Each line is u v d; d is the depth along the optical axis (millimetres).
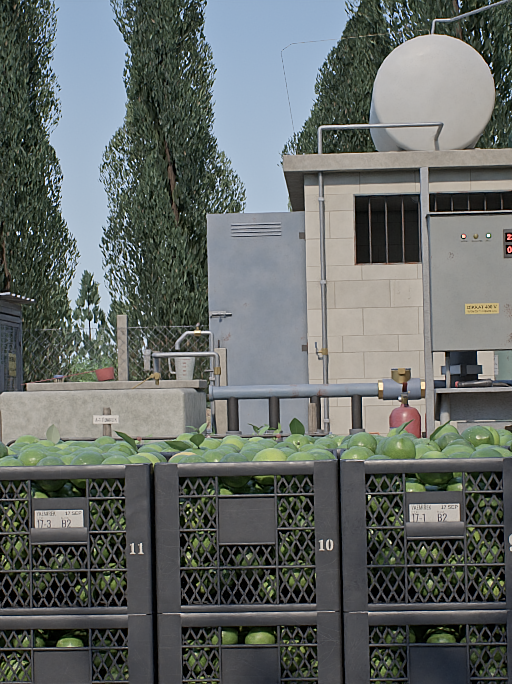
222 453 2984
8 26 16423
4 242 16631
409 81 11279
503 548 3054
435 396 7161
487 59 15938
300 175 10844
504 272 7096
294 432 3562
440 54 11272
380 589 2858
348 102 16090
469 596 2848
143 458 3001
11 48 16290
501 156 10558
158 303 15817
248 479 2912
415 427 7196
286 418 10891
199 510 2952
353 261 10712
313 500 2952
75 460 2956
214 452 2982
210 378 9294
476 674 2878
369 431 10672
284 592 3110
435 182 10698
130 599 2881
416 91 11274
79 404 7766
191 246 16538
